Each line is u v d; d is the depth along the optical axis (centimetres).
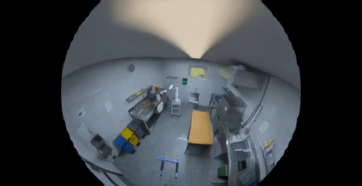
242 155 61.1
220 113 195.8
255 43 16.0
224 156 123.0
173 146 174.1
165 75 369.7
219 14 8.3
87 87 44.3
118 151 96.9
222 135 139.0
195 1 5.7
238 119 157.1
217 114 217.8
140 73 210.2
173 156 141.8
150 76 272.7
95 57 31.4
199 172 91.1
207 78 325.6
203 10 8.6
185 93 386.7
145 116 174.8
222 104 194.8
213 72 306.3
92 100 57.7
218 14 8.5
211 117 301.6
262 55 22.1
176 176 76.9
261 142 38.4
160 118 285.5
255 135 72.3
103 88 87.0
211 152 148.0
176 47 83.3
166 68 352.1
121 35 21.6
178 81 367.3
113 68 106.0
